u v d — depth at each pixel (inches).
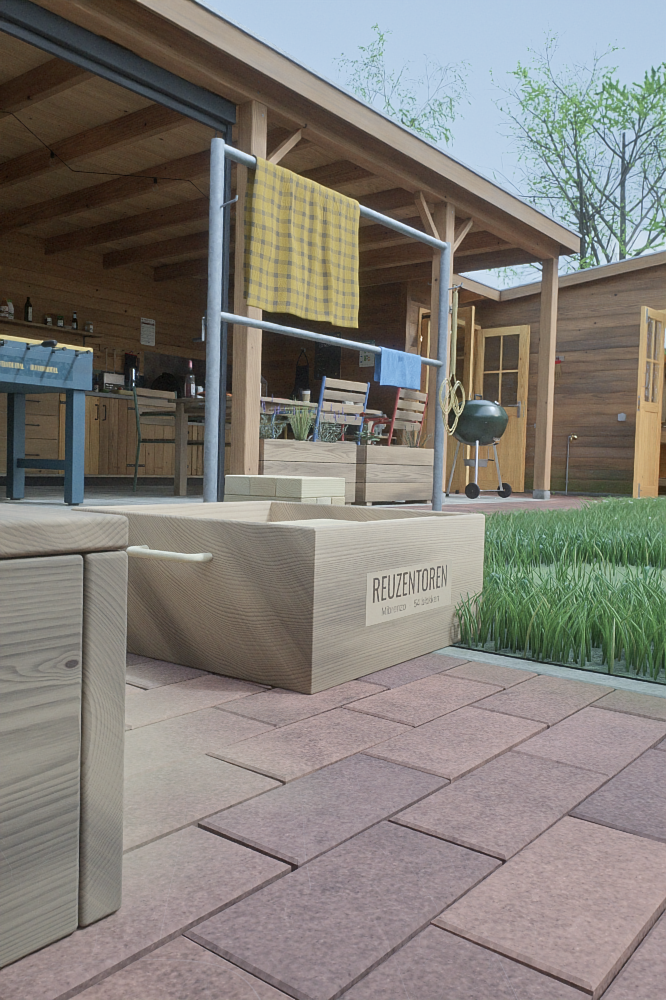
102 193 256.04
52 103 200.00
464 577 51.13
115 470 324.58
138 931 18.83
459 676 42.91
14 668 17.08
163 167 237.97
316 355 384.09
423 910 20.13
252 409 184.84
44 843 17.85
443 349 138.58
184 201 272.49
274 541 39.55
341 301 116.33
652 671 43.45
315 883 21.30
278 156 189.05
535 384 387.33
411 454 237.10
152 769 28.87
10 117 208.83
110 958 17.78
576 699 39.15
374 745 32.25
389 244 318.04
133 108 201.37
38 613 17.45
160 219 280.70
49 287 326.72
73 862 18.46
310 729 33.60
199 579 42.52
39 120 210.18
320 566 38.59
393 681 41.57
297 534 38.73
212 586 42.00
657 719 36.52
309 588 38.38
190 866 21.96
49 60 178.20
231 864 22.11
